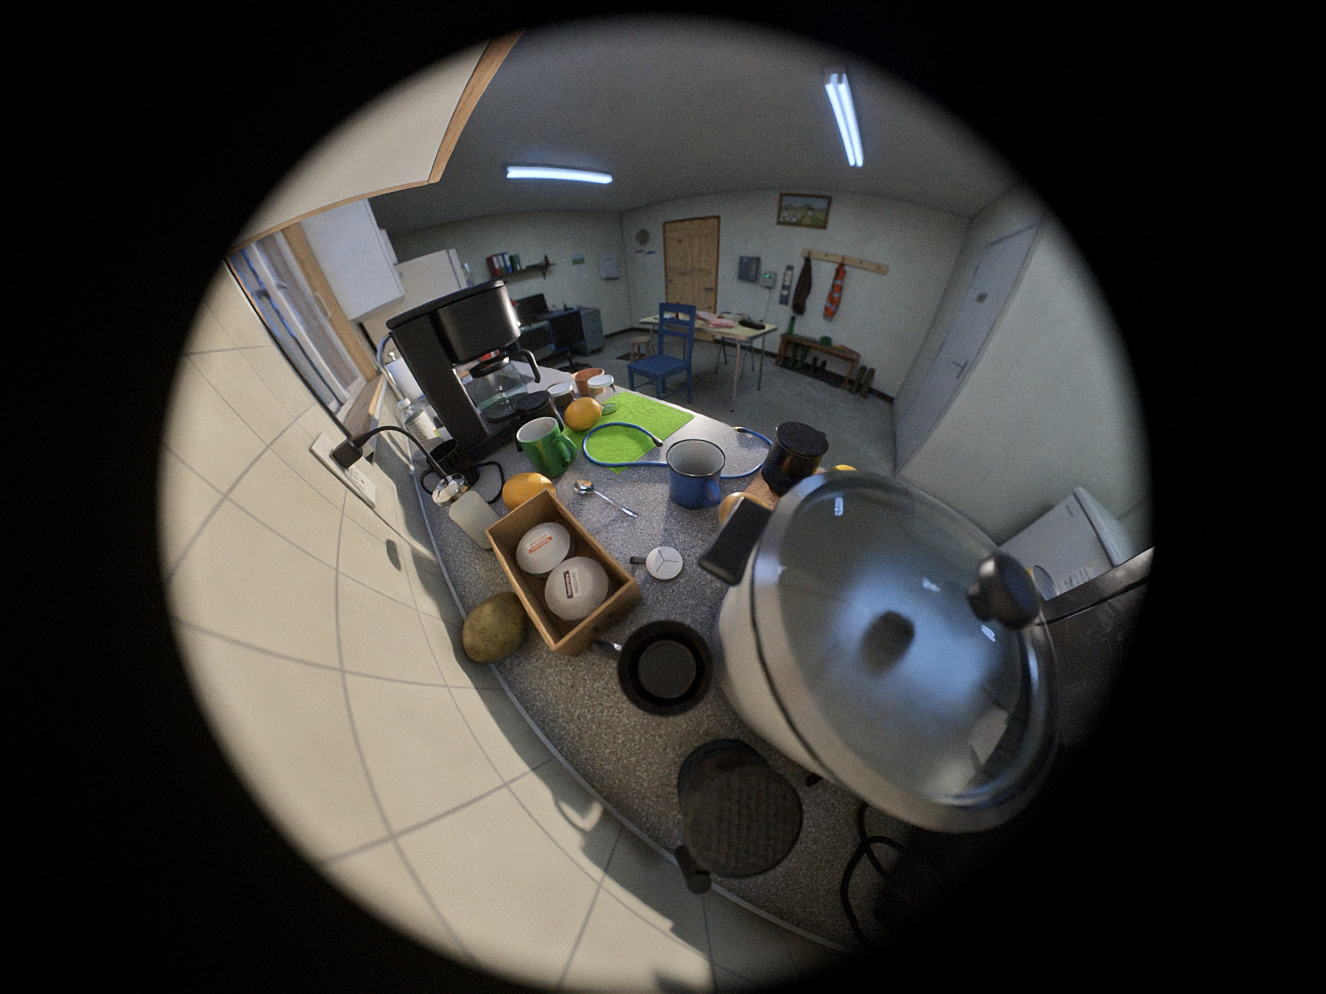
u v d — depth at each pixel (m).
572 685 0.237
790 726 0.082
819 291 2.260
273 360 0.094
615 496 0.414
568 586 0.267
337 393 0.425
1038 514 0.720
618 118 0.606
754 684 0.118
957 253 0.917
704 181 1.657
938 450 1.196
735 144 0.876
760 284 2.676
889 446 1.889
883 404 2.465
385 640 0.123
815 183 1.248
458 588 0.313
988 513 1.054
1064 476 0.503
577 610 0.256
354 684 0.074
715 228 2.388
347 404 0.432
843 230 1.549
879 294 1.802
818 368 2.985
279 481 0.085
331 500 0.147
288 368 0.122
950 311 1.138
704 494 0.358
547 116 0.486
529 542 0.307
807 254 2.001
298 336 0.255
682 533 0.361
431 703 0.119
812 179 1.185
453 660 0.188
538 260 2.592
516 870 0.050
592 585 0.269
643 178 1.582
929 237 1.012
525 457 0.504
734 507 0.201
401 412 0.834
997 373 0.656
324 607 0.085
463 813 0.064
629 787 0.167
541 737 0.194
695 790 0.119
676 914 0.055
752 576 0.131
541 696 0.227
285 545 0.074
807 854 0.099
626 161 1.186
